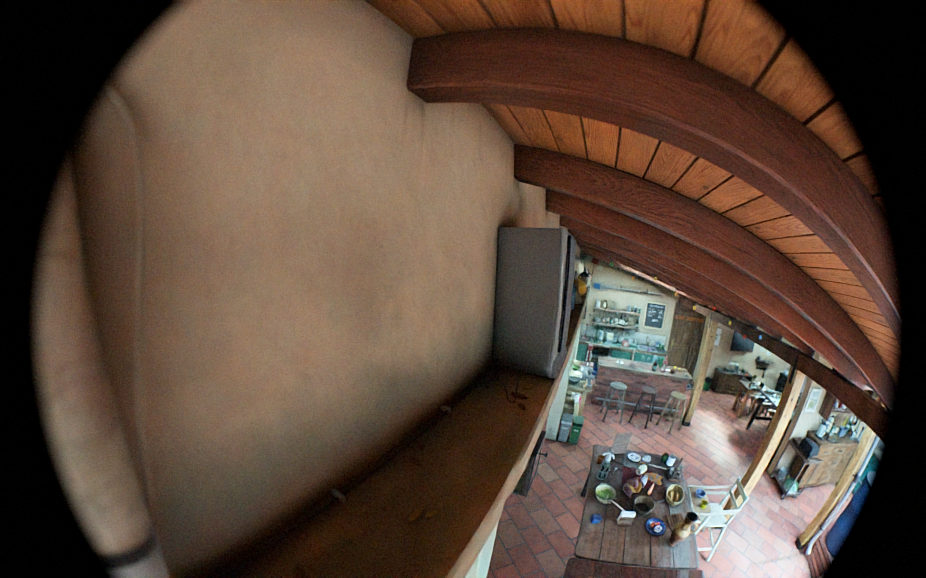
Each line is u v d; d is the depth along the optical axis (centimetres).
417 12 25.1
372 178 36.8
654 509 164.9
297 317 30.0
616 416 454.0
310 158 26.6
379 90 32.3
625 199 77.4
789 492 139.1
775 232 43.3
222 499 19.5
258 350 25.5
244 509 22.0
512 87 30.2
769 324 132.0
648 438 375.3
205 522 16.4
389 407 48.9
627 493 186.7
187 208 15.2
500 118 70.0
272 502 26.2
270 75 17.1
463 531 32.5
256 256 23.7
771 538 105.2
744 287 101.5
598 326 656.9
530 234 80.0
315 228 30.2
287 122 22.0
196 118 12.3
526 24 24.7
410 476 43.6
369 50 27.2
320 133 26.6
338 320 36.2
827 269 30.1
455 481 43.1
